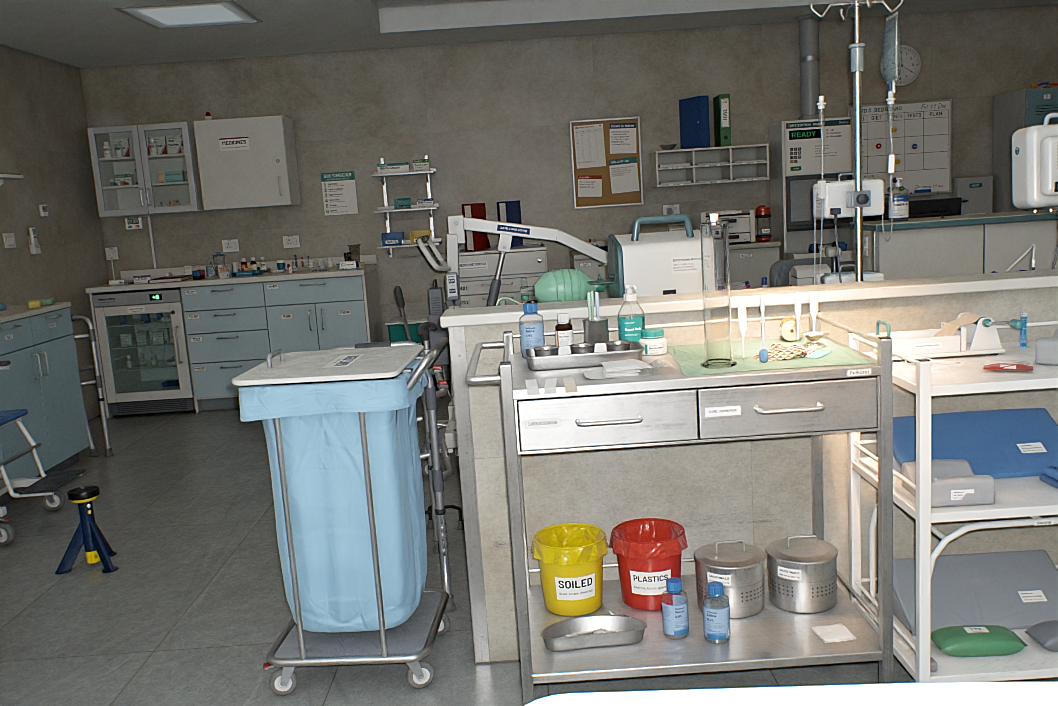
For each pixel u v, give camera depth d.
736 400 1.990
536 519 2.627
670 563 2.345
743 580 2.274
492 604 2.666
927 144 6.805
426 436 3.503
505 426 1.990
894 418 2.457
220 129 6.424
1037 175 2.731
